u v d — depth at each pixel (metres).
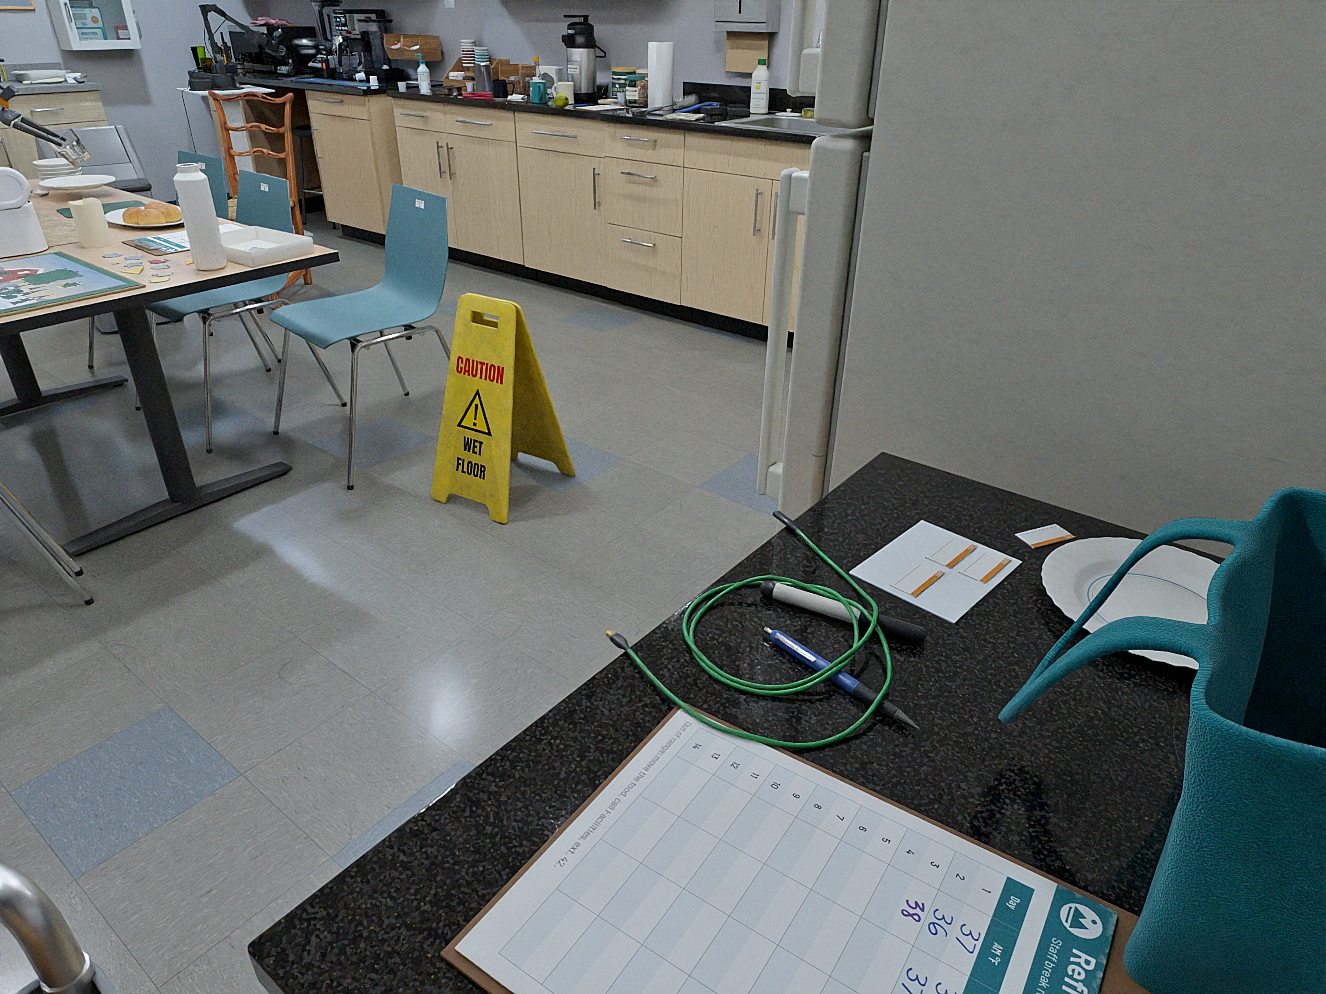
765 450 1.220
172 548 2.422
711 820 0.519
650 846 0.502
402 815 1.637
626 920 0.461
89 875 1.517
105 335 3.941
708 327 4.136
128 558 2.376
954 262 0.919
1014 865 0.492
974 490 0.889
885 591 0.734
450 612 2.183
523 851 0.505
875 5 0.878
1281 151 0.716
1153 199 0.785
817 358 1.069
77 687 1.930
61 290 2.002
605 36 4.505
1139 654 0.643
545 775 0.555
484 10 4.947
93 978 0.496
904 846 0.503
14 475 2.780
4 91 2.527
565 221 4.360
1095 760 0.571
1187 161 0.759
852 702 0.616
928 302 0.954
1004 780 0.555
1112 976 0.437
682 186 3.827
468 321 2.485
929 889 0.478
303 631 2.110
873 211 0.954
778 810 0.525
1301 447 0.786
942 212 0.907
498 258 4.780
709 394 3.424
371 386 3.456
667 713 0.604
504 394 2.466
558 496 2.702
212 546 2.433
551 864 0.491
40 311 1.896
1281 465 0.802
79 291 1.997
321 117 5.199
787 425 1.138
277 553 2.406
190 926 1.436
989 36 0.818
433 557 2.398
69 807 1.644
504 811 0.530
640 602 2.228
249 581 2.289
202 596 2.229
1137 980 0.433
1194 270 0.786
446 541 2.469
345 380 3.507
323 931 0.460
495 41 4.983
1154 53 0.745
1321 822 0.348
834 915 0.464
